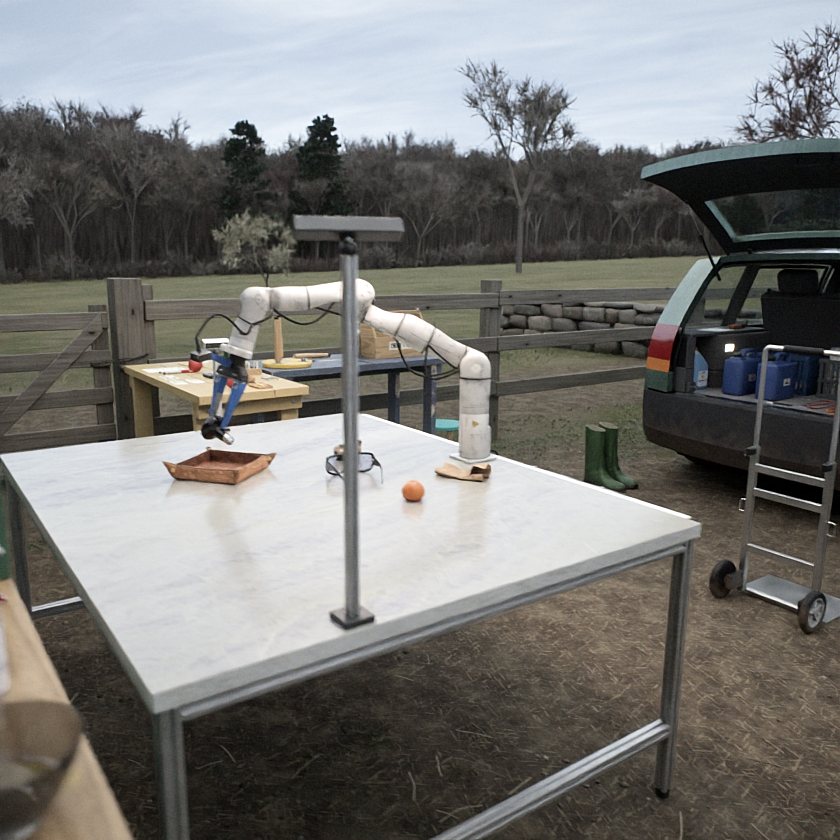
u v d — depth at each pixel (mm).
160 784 1144
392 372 4758
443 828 1844
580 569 1580
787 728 2254
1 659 782
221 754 2115
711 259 4472
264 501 1952
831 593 3188
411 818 1877
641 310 11020
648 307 11031
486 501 1966
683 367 4603
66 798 648
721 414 4214
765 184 3925
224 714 2302
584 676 2530
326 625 1287
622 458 5384
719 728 2252
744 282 5071
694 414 4366
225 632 1260
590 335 6307
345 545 1280
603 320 11641
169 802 1135
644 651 2697
